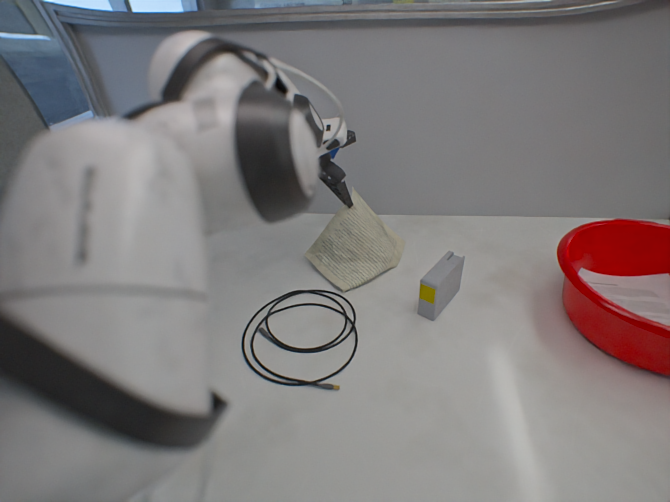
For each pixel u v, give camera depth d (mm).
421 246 1100
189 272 220
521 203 1192
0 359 170
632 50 946
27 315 177
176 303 208
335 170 834
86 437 169
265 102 291
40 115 1559
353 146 1137
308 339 829
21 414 167
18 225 191
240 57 369
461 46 969
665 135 1046
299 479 597
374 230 994
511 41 952
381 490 581
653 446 626
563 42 943
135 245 198
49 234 186
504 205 1201
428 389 722
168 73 342
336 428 665
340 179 834
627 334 700
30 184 198
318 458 624
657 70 967
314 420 678
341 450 633
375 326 854
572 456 610
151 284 199
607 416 664
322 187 1219
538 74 988
